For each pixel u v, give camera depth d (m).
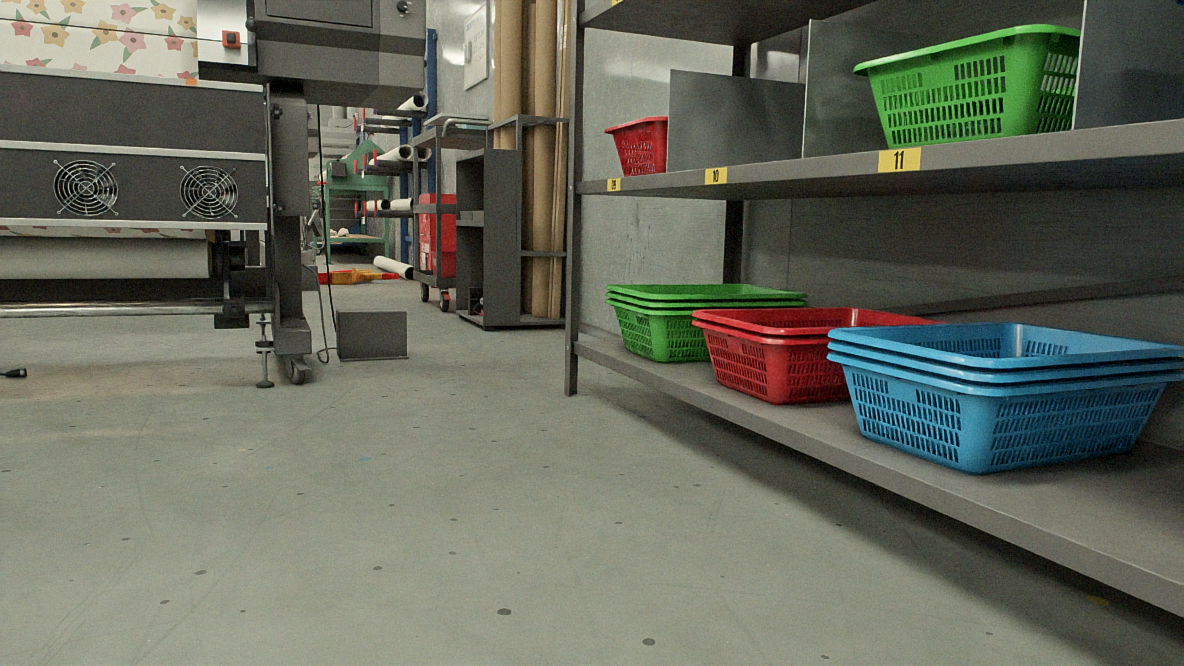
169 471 1.374
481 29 4.587
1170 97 0.844
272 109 1.854
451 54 5.352
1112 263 1.257
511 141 3.416
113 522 1.142
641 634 0.865
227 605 0.907
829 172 1.109
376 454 1.502
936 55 0.980
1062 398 1.004
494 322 3.227
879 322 1.596
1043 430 1.007
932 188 1.330
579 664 0.804
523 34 3.502
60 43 1.814
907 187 1.318
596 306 3.184
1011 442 0.989
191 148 1.770
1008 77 0.903
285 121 2.010
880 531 1.179
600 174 3.107
